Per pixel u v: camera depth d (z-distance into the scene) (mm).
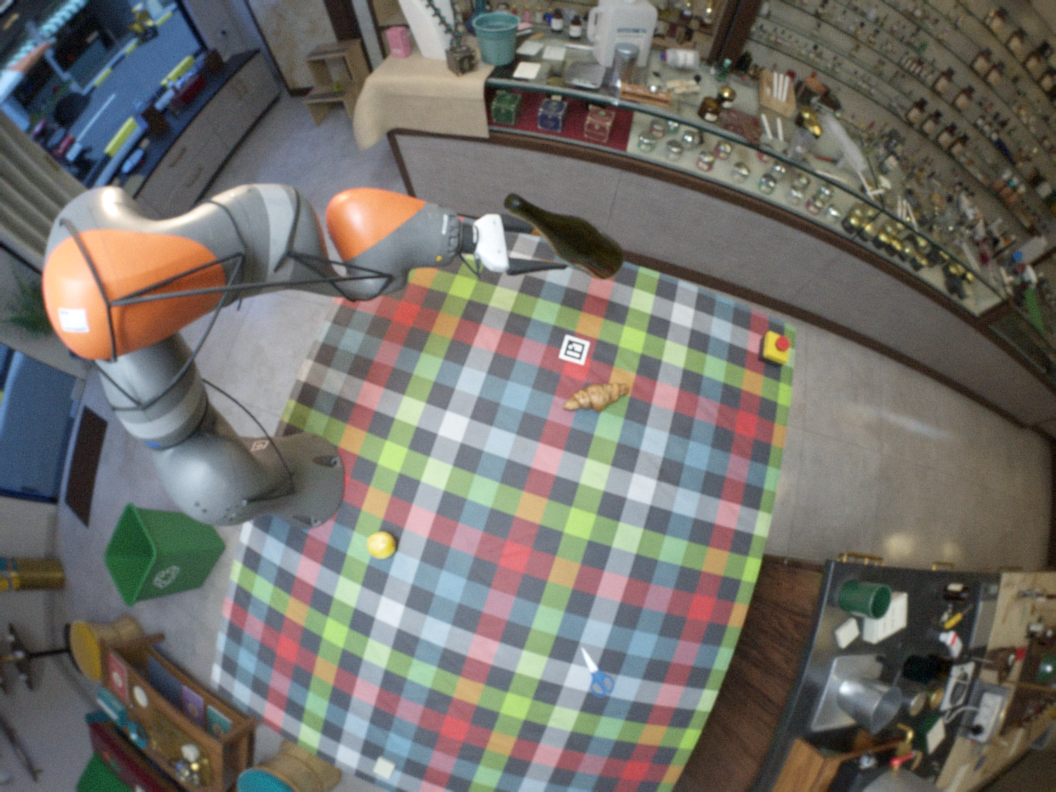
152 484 1536
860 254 1248
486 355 970
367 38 1842
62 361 1450
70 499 1448
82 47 684
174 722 833
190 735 827
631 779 681
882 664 573
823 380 1745
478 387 948
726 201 1310
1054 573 565
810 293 1615
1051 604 526
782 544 1530
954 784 376
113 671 841
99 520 1444
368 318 995
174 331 281
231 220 301
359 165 2083
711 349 984
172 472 444
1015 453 1621
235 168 2139
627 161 1289
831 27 1240
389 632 787
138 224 219
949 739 462
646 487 889
